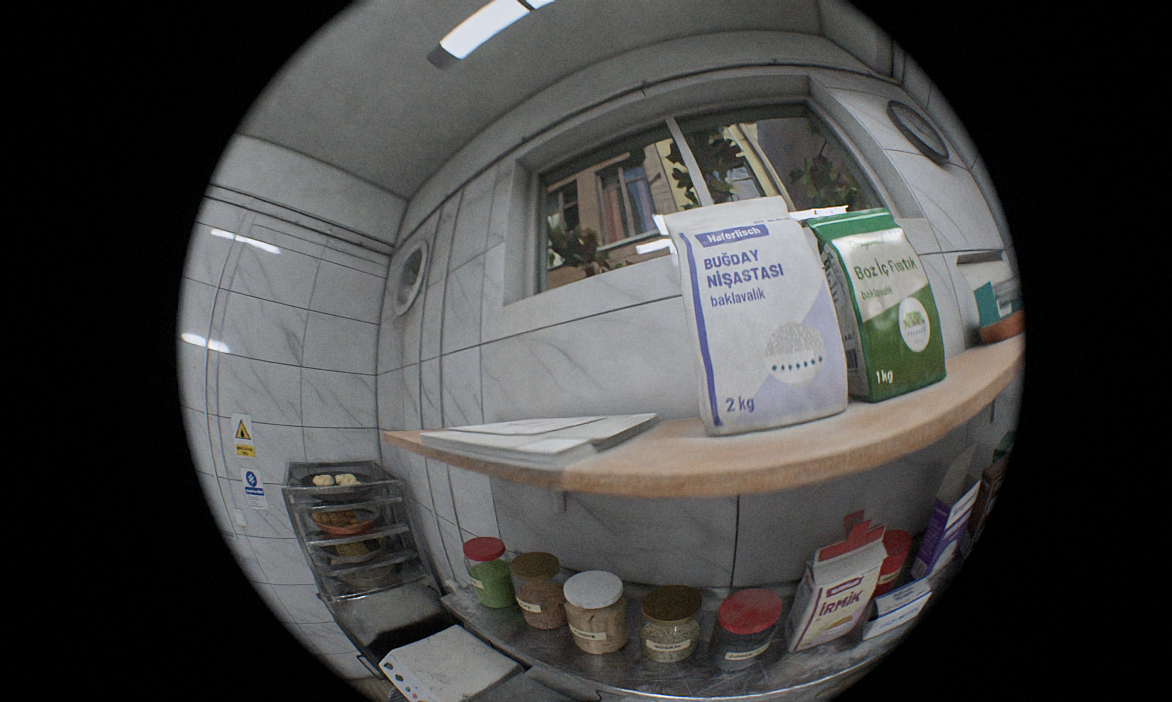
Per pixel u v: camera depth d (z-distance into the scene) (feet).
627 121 2.188
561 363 1.824
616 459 0.652
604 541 1.489
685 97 1.814
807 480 0.353
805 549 0.904
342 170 2.735
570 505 1.643
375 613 1.109
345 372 3.158
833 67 0.790
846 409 0.616
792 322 0.670
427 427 2.600
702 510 1.263
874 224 0.586
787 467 0.379
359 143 2.409
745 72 1.375
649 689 0.398
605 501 1.536
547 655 0.678
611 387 1.632
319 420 2.497
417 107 2.359
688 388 1.421
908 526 0.502
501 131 2.971
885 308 0.523
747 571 1.037
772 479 0.388
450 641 1.476
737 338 0.732
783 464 0.384
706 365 0.758
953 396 0.199
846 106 0.888
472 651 1.413
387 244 4.102
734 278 0.771
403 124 2.561
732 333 0.741
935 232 0.599
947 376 0.341
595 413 1.657
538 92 2.821
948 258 0.540
